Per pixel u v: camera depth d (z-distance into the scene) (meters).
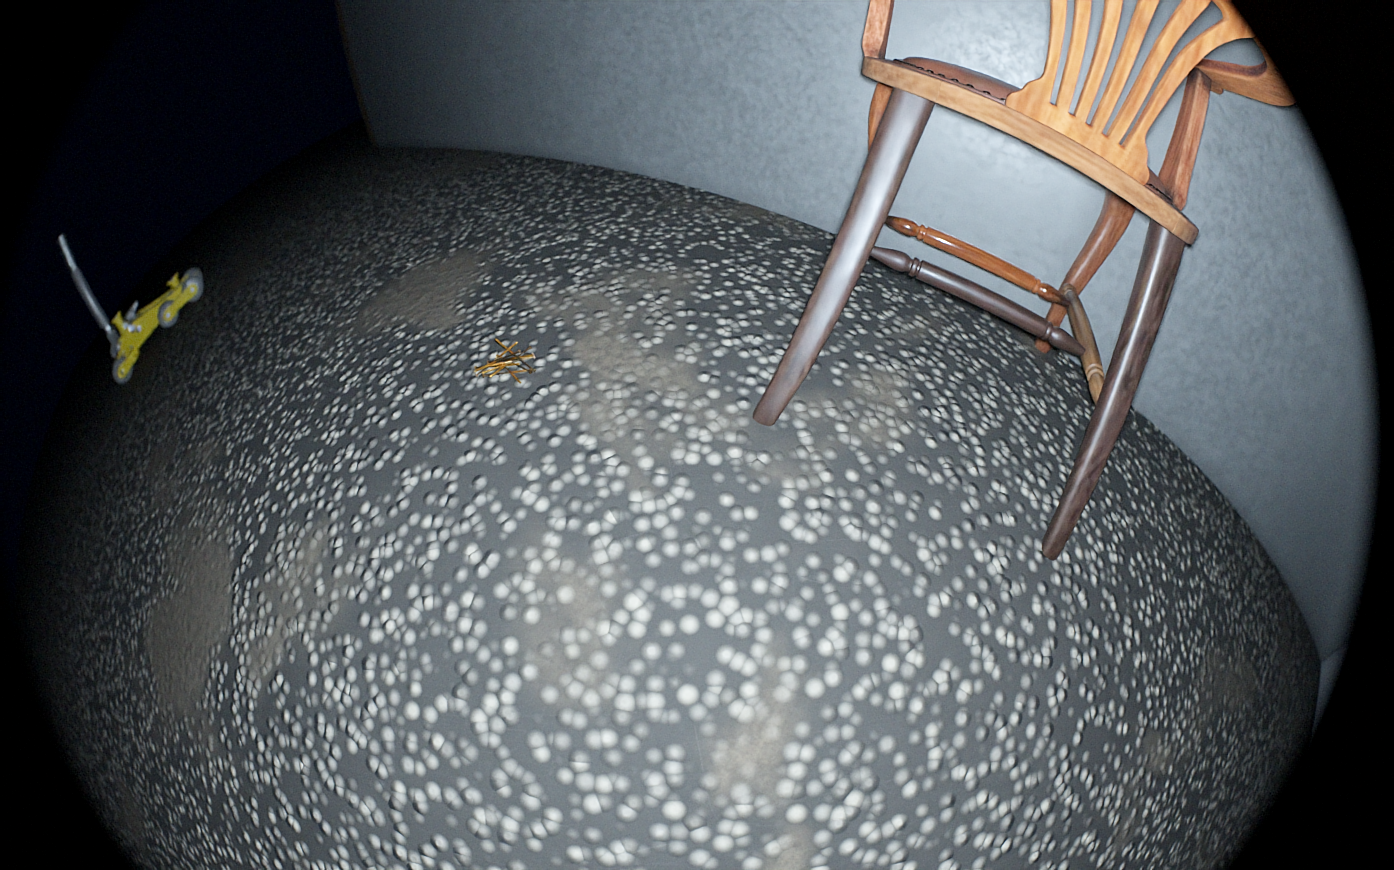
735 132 0.856
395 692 0.353
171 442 0.560
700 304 0.723
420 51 1.175
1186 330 0.409
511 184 1.141
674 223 0.913
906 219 0.596
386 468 0.528
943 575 0.433
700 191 1.033
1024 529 0.458
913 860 0.242
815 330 0.493
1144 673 0.297
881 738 0.333
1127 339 0.308
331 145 3.005
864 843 0.265
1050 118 0.214
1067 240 0.535
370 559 0.446
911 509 0.487
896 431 0.558
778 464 0.530
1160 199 0.182
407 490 0.508
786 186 0.887
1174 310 0.416
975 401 0.593
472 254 0.871
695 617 0.420
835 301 0.470
